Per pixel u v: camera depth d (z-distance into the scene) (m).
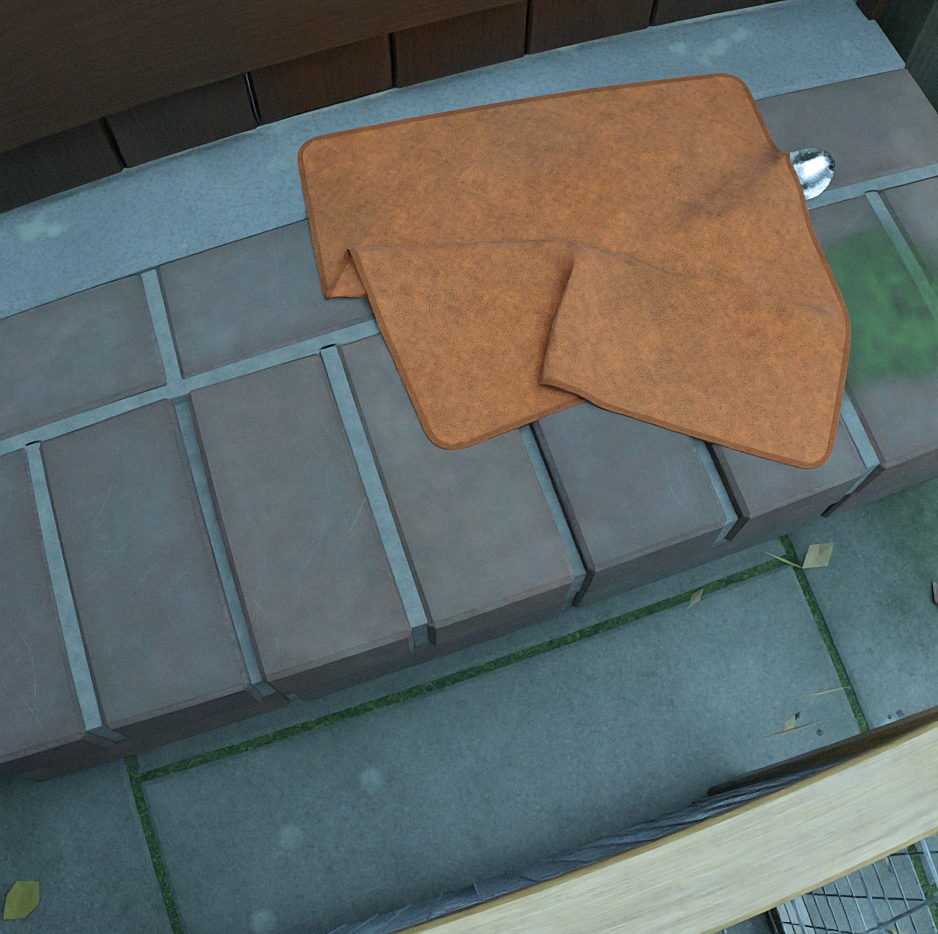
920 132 0.829
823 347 0.750
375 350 0.752
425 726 0.815
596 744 0.810
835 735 0.810
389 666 0.788
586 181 0.801
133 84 0.684
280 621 0.683
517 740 0.811
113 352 0.751
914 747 0.323
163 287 0.772
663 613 0.847
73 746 0.668
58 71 0.646
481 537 0.703
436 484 0.716
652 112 0.828
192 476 0.729
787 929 0.716
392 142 0.816
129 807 0.789
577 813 0.790
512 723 0.816
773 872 0.310
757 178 0.788
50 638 0.676
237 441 0.727
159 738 0.767
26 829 0.780
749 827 0.315
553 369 0.727
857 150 0.820
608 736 0.812
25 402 0.737
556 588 0.698
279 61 0.715
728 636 0.840
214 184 0.805
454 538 0.702
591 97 0.834
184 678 0.668
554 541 0.702
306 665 0.674
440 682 0.830
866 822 0.315
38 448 0.728
